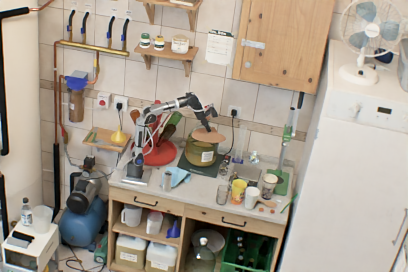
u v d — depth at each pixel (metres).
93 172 4.134
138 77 3.667
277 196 3.389
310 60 3.008
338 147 2.824
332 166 2.883
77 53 3.704
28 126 3.599
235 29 3.340
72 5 3.551
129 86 3.716
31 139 3.671
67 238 3.931
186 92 3.277
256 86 3.474
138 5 3.433
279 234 3.285
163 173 3.461
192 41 3.450
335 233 3.071
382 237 3.001
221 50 3.425
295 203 3.255
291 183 3.506
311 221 3.076
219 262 3.927
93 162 3.928
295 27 2.953
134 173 3.413
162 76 3.616
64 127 4.014
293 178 3.707
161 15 3.424
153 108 3.233
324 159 2.877
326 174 2.914
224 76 3.501
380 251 3.047
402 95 2.678
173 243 3.584
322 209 3.020
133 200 3.456
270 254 3.639
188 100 3.249
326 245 3.124
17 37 3.249
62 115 3.970
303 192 3.003
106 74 3.720
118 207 3.721
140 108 3.772
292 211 3.362
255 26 3.004
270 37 3.017
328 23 2.887
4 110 3.322
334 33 3.187
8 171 3.642
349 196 2.938
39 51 3.775
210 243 4.072
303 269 3.248
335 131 2.788
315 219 3.063
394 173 2.804
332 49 3.076
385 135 2.723
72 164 3.990
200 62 3.500
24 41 3.304
